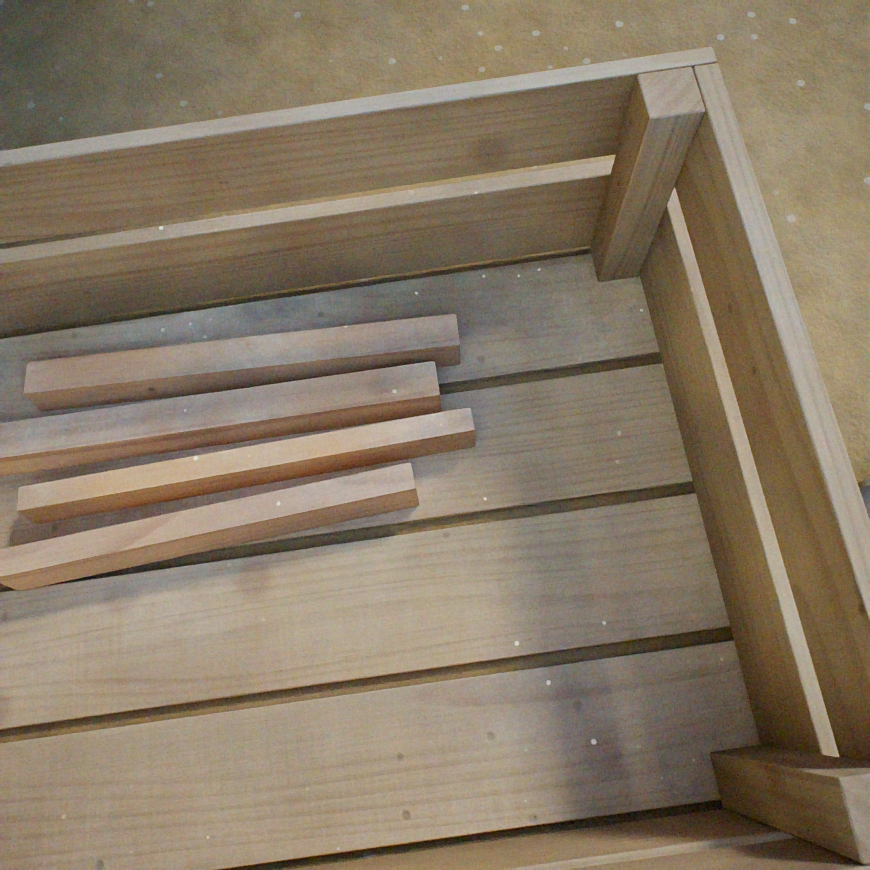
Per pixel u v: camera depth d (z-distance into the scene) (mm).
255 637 356
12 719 350
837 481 243
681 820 309
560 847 289
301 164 323
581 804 326
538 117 315
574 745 334
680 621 349
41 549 353
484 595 357
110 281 385
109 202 329
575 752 333
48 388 385
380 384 378
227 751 341
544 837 314
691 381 350
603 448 377
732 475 318
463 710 341
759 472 291
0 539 378
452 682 345
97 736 346
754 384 285
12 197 318
